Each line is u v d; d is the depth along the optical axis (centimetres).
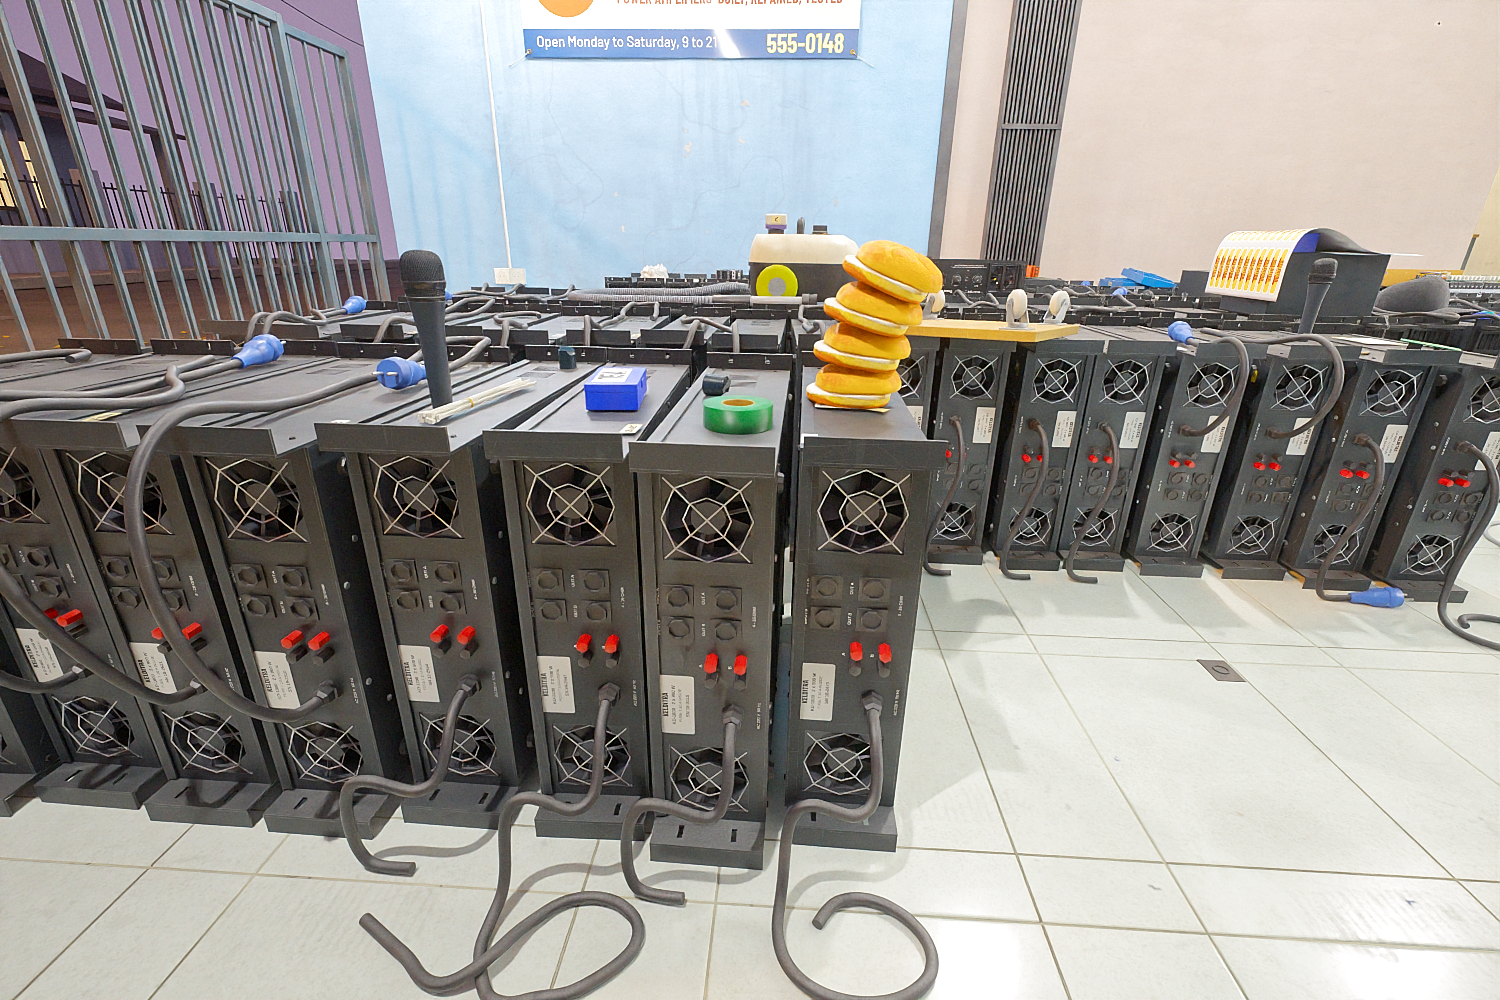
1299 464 142.6
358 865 77.5
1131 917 72.8
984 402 143.7
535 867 77.6
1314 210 369.7
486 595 75.2
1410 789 90.9
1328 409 127.0
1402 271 363.6
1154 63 349.5
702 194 384.3
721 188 382.6
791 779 82.2
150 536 72.9
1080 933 71.1
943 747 97.2
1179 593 141.9
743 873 77.2
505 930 70.5
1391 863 79.8
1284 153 360.7
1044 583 145.2
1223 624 130.3
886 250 77.0
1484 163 357.2
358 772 83.1
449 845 80.2
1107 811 86.5
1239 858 80.1
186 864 77.3
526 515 70.6
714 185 382.3
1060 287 330.9
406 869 75.6
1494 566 156.4
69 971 65.9
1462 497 135.6
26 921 70.6
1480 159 356.6
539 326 161.2
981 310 199.0
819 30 351.2
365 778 71.3
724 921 71.7
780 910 70.7
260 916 71.5
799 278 210.6
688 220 389.8
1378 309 224.7
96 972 65.8
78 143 224.7
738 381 100.4
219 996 63.9
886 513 68.9
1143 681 112.7
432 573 74.5
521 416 81.1
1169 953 69.2
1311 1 336.4
